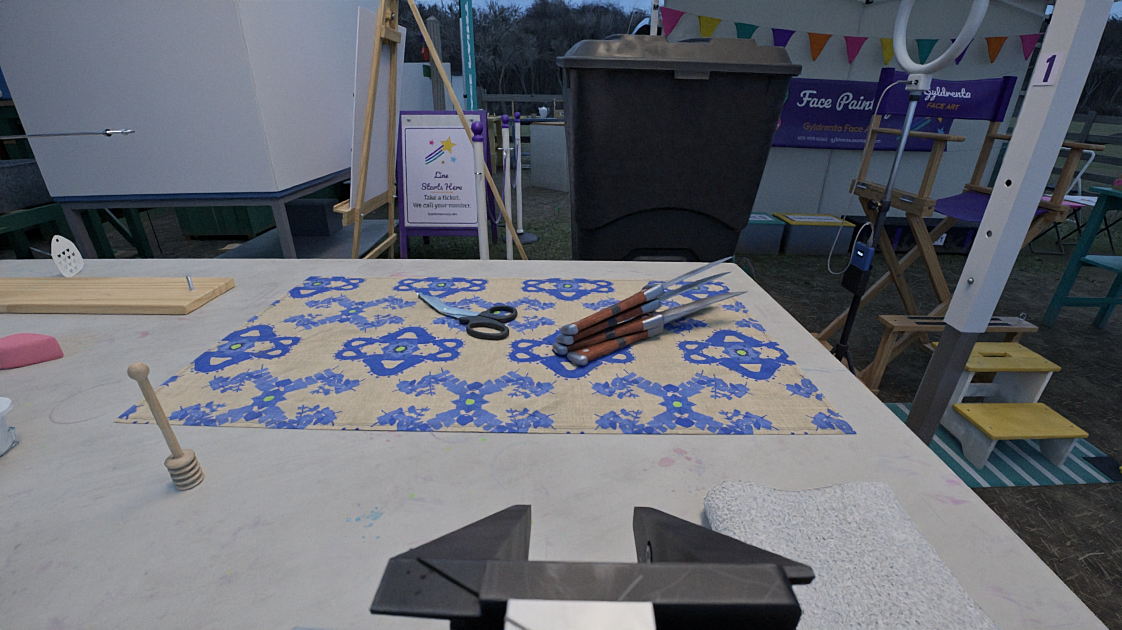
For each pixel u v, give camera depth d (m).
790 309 2.426
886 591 0.249
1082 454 1.387
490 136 6.636
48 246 3.430
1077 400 1.665
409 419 0.418
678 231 1.388
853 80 3.229
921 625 0.230
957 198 1.757
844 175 3.523
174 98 1.482
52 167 1.562
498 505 0.332
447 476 0.357
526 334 0.574
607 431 0.407
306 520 0.316
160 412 0.315
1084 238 2.067
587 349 0.519
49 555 0.281
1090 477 1.294
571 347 0.522
